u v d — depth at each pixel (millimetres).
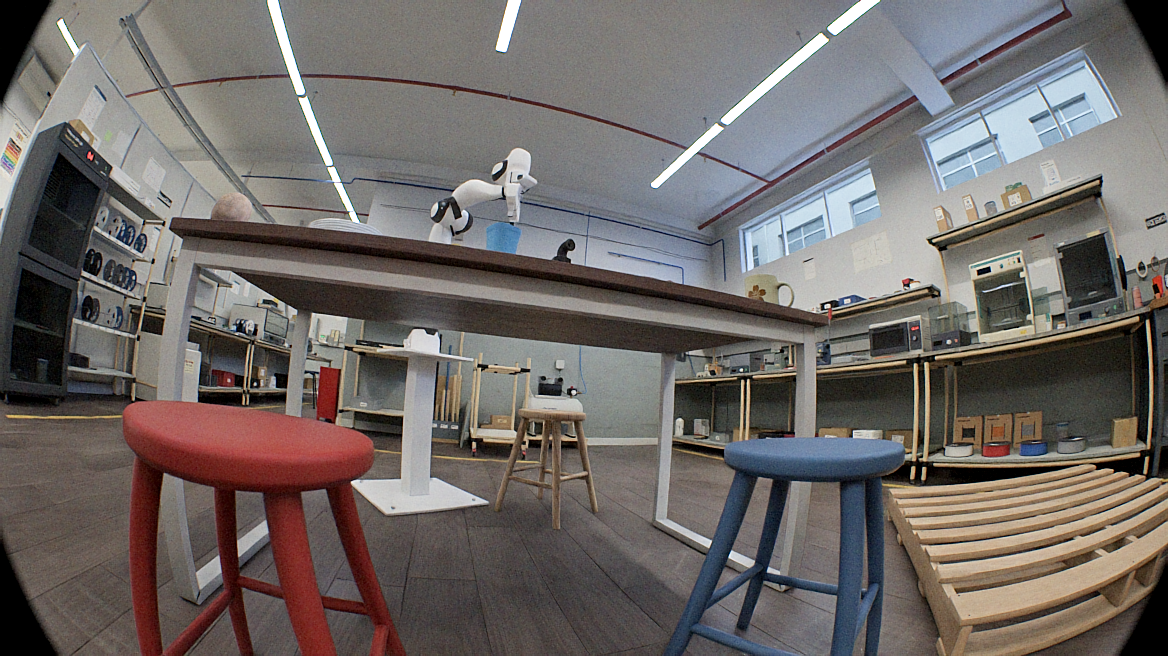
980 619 256
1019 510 551
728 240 4797
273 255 504
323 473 243
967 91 1624
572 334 1244
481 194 1608
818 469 382
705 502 1761
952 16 1147
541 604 755
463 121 3175
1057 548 265
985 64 1328
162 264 1956
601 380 4247
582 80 2669
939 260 2109
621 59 2421
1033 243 1302
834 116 2595
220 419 271
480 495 1697
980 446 1467
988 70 1358
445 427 3306
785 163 3433
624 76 2597
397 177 3756
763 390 3921
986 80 1413
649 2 1880
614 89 2752
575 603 773
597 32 2175
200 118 2271
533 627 648
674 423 4482
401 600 659
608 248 4546
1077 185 774
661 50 2293
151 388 1596
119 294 1391
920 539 666
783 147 3187
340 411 2772
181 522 353
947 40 1358
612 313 704
